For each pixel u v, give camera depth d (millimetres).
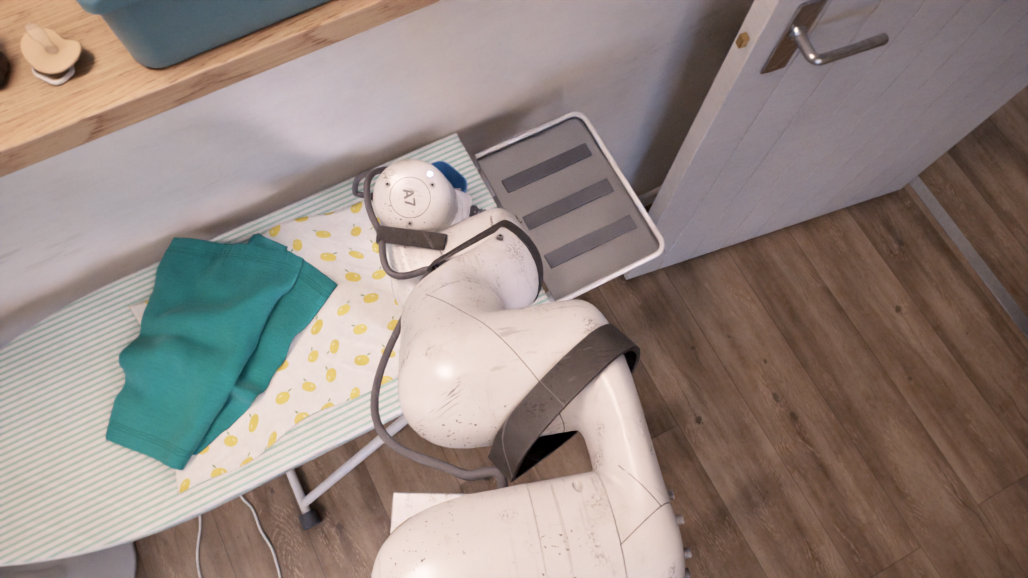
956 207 2040
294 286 997
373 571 375
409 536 376
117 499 908
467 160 1071
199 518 1727
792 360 1888
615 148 1565
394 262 665
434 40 939
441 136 1165
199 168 941
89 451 926
